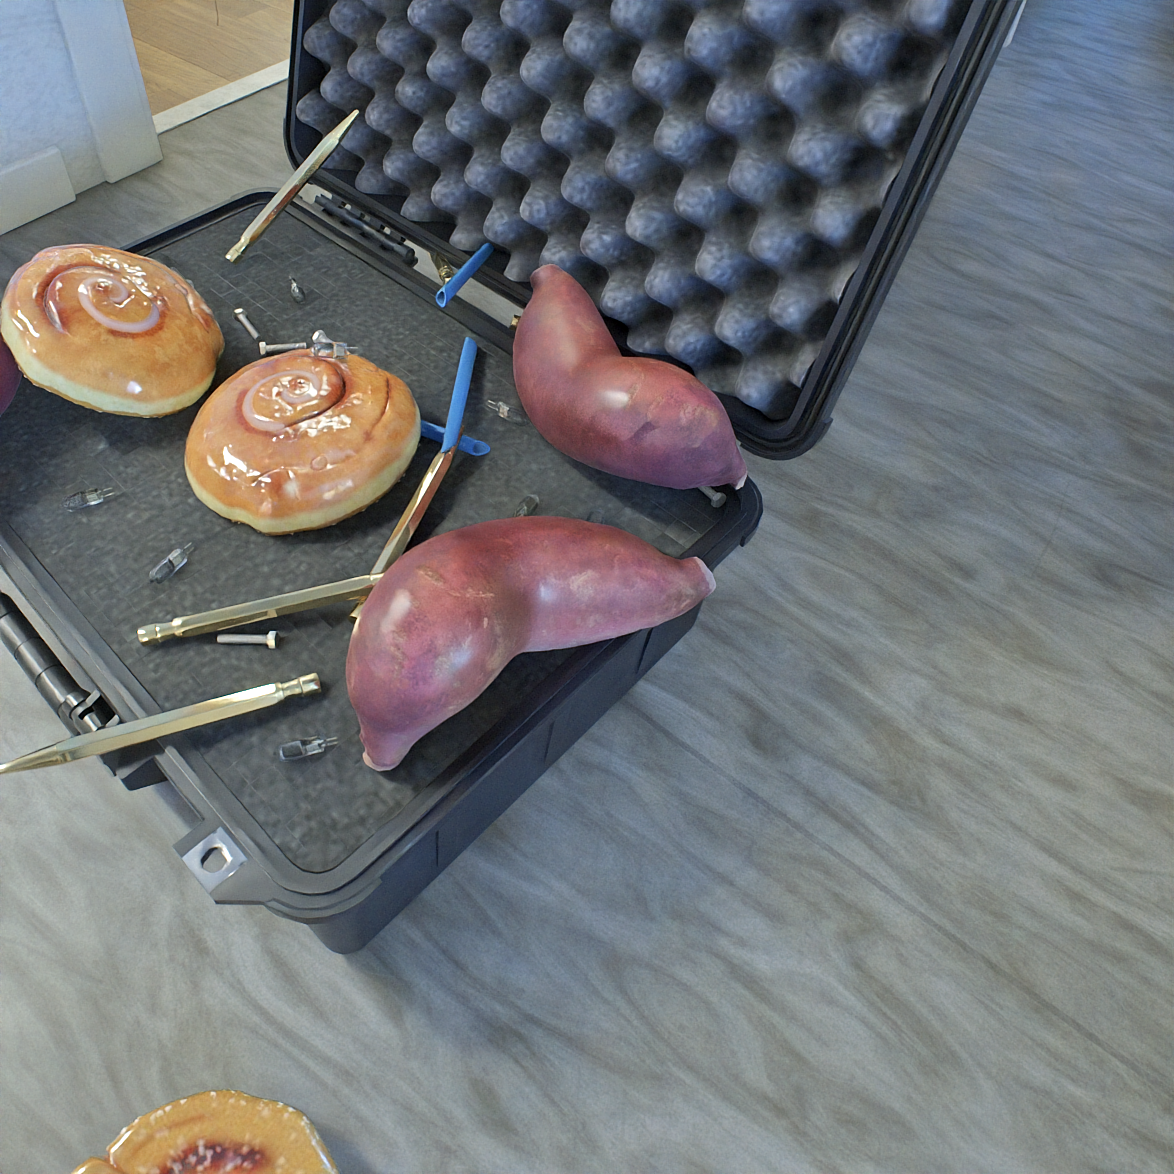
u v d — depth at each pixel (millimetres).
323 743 414
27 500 509
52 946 467
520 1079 429
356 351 597
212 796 390
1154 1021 443
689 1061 435
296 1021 445
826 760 539
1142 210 955
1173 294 854
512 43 564
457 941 471
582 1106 422
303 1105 422
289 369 522
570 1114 420
